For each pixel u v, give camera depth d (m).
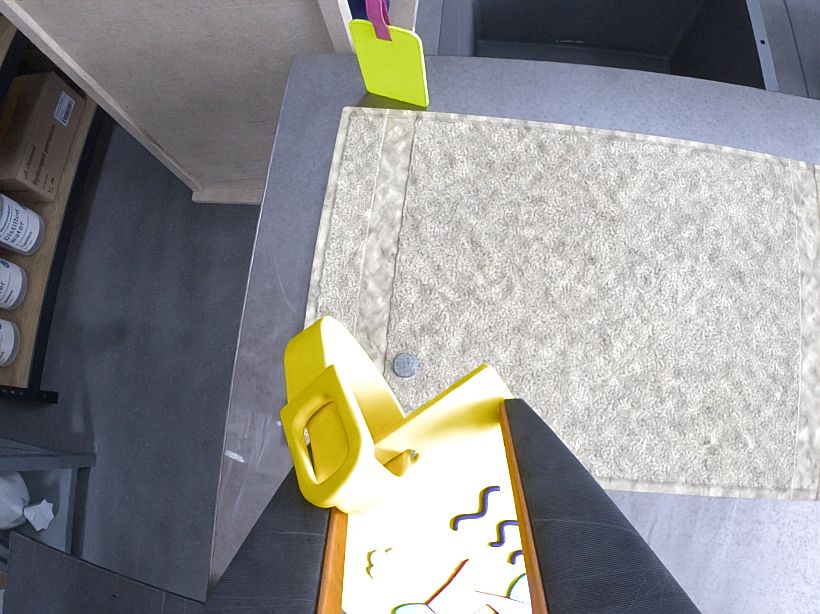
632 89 0.535
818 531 0.417
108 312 1.687
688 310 0.475
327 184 0.538
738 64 0.788
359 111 0.554
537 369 0.477
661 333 0.473
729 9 0.806
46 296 1.568
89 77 0.981
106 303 1.696
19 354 1.528
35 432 1.622
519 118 0.539
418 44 0.451
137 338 1.656
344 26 0.800
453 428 0.125
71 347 1.675
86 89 1.006
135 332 1.661
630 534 0.085
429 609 0.133
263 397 0.500
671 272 0.484
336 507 0.096
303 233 0.533
